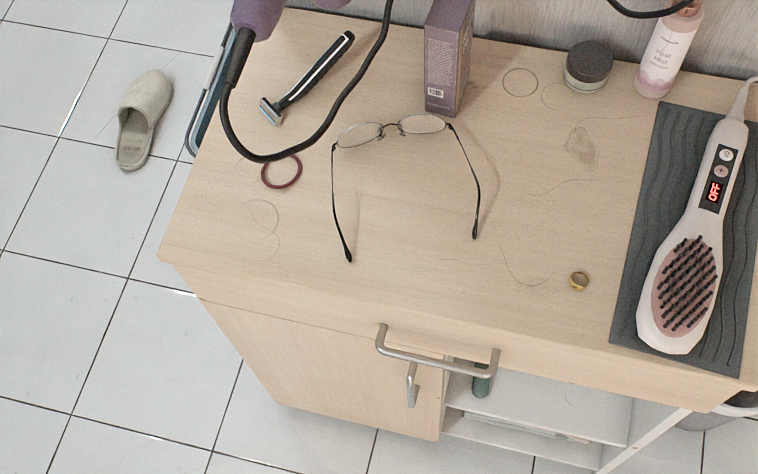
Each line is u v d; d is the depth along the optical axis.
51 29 1.979
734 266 0.793
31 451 1.515
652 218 0.822
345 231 0.838
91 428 1.528
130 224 1.721
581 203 0.837
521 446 1.400
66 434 1.525
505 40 0.962
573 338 0.772
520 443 1.402
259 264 0.826
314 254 0.828
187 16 1.973
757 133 0.859
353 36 0.893
